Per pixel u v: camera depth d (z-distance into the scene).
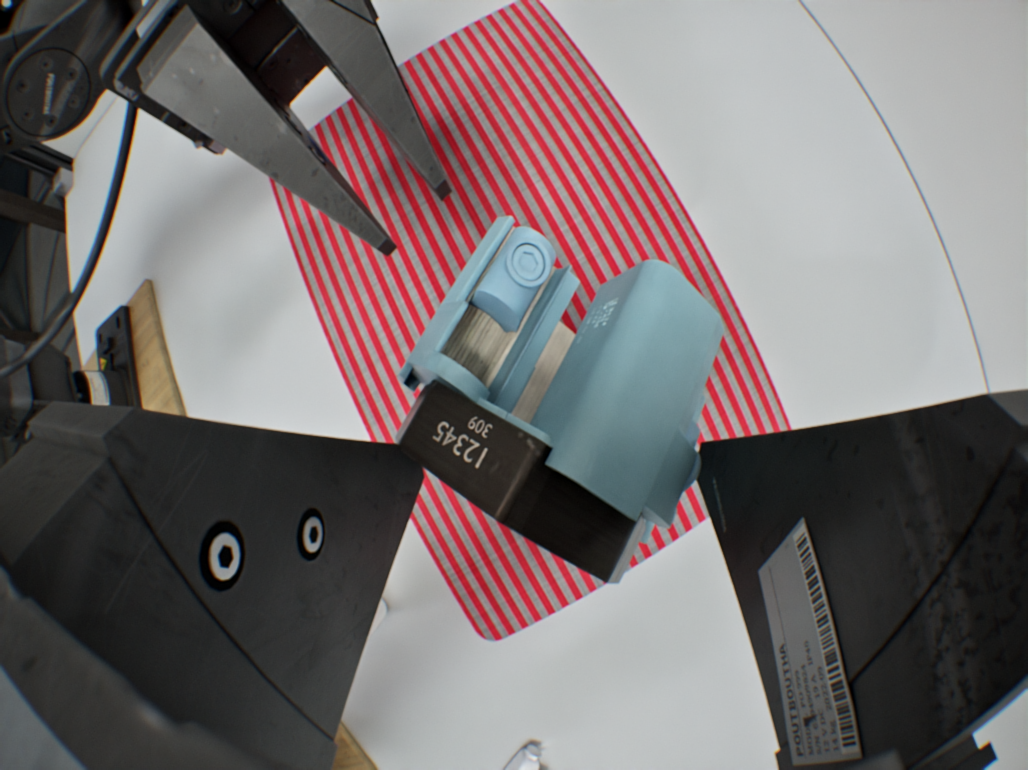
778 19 0.301
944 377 0.285
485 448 0.094
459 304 0.106
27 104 0.070
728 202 0.302
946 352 0.285
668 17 0.307
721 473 0.093
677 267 0.300
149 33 0.070
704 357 0.099
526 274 0.107
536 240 0.108
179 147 0.334
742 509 0.079
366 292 0.313
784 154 0.299
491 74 0.312
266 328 0.321
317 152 0.116
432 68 0.315
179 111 0.080
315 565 0.060
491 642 0.305
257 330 0.321
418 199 0.312
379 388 0.311
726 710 0.291
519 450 0.091
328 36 0.090
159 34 0.073
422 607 0.308
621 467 0.088
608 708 0.298
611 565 0.096
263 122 0.093
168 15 0.071
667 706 0.295
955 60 0.178
